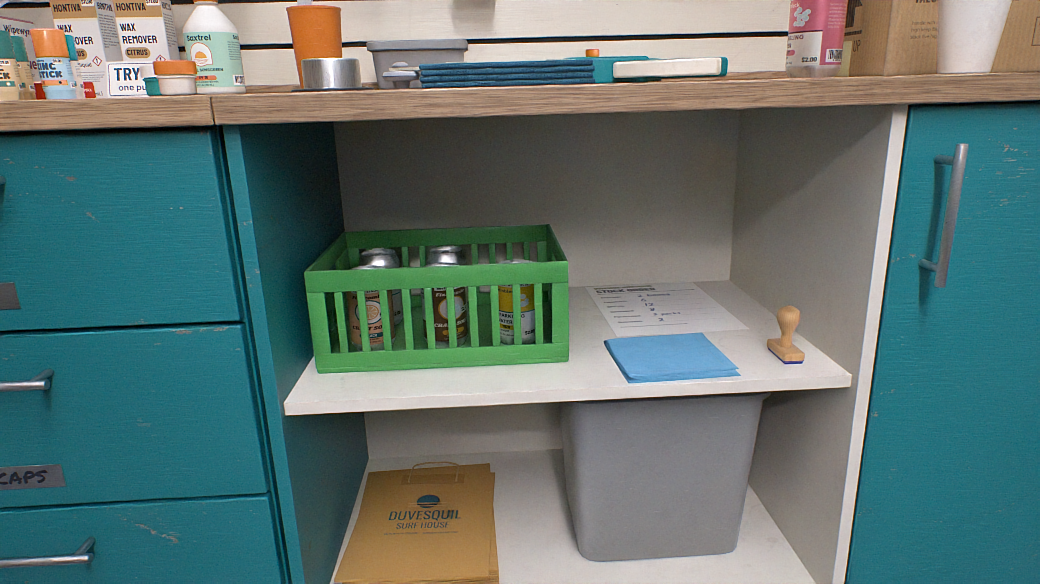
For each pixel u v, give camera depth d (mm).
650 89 738
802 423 1047
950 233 779
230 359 819
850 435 906
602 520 1052
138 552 889
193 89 806
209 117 720
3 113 707
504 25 1188
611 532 1061
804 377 893
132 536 881
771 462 1173
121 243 771
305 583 923
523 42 1209
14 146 734
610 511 1047
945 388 887
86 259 774
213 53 974
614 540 1067
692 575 1050
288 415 880
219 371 822
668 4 1194
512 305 983
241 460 859
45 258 771
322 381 922
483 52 1199
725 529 1072
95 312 793
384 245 1166
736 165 1278
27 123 711
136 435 841
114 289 786
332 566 1073
